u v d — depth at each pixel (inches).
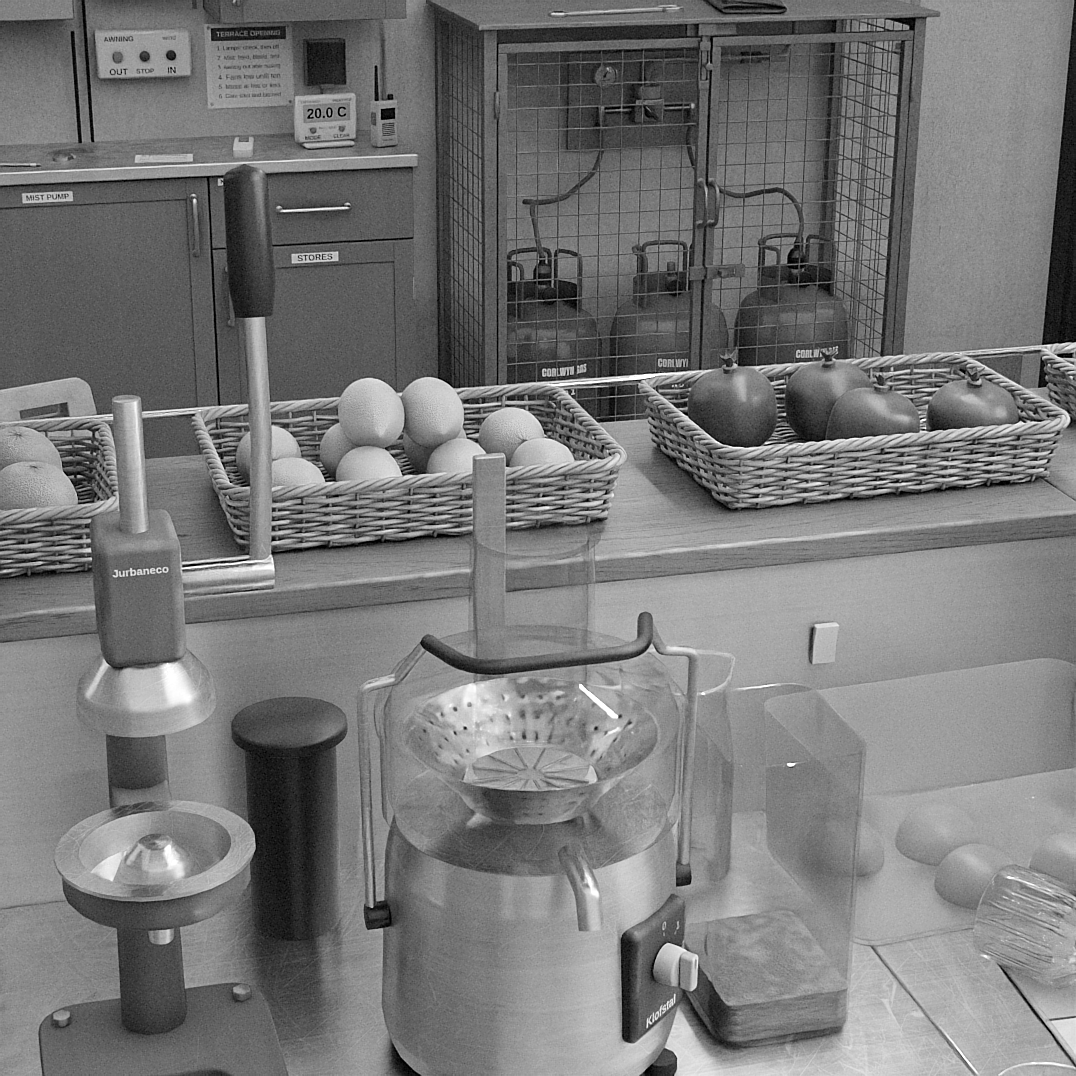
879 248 210.49
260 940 67.34
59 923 68.23
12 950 66.70
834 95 216.53
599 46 189.32
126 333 192.95
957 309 230.77
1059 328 231.14
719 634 72.93
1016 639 76.38
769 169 219.16
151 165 188.08
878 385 76.76
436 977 58.03
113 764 58.73
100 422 75.20
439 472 72.66
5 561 67.46
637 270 210.54
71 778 68.20
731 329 224.24
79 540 67.72
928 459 75.34
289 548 70.34
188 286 193.02
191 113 201.16
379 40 203.63
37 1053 61.50
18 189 185.82
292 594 67.66
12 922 68.26
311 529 70.07
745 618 72.99
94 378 193.57
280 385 198.63
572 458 73.50
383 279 197.81
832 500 75.57
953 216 226.77
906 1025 63.13
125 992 61.36
